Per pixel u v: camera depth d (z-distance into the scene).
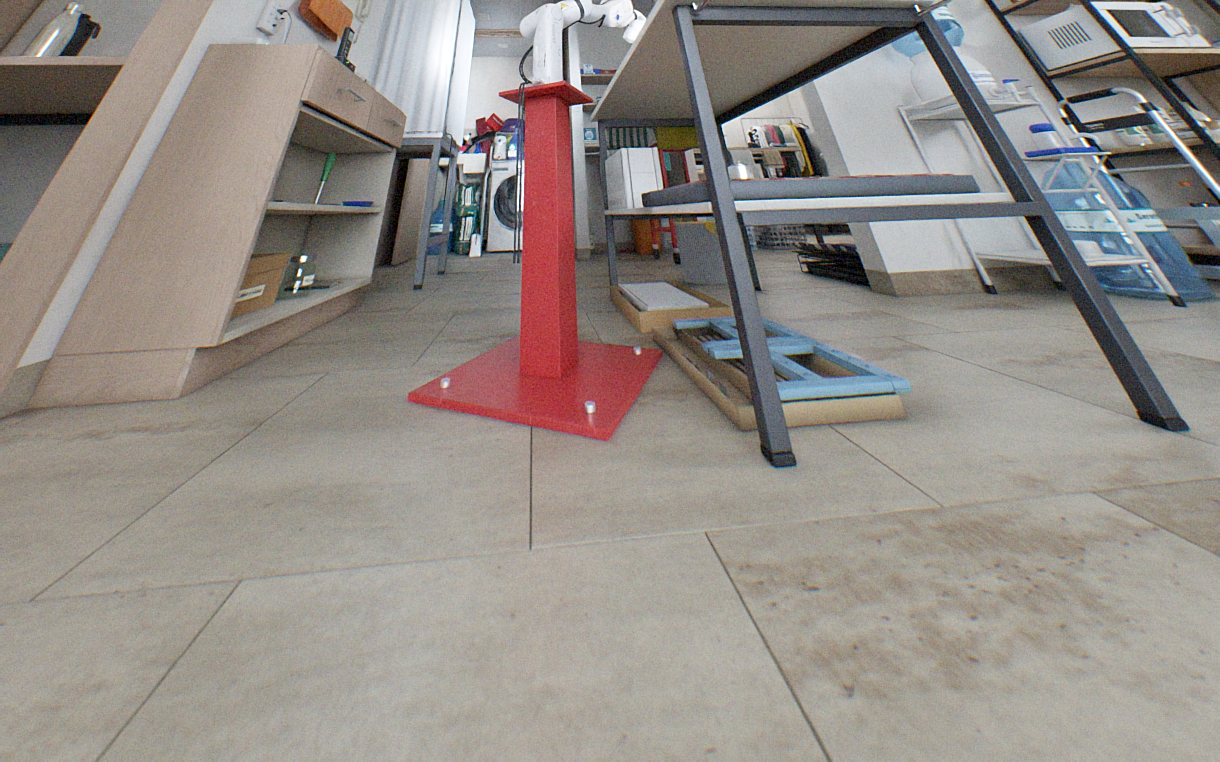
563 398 0.677
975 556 0.364
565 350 0.797
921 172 1.632
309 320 1.200
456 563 0.375
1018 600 0.323
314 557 0.387
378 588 0.352
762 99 1.542
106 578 0.371
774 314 1.215
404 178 3.447
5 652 0.309
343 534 0.414
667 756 0.237
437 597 0.342
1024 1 2.004
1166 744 0.235
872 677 0.274
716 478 0.482
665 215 1.684
